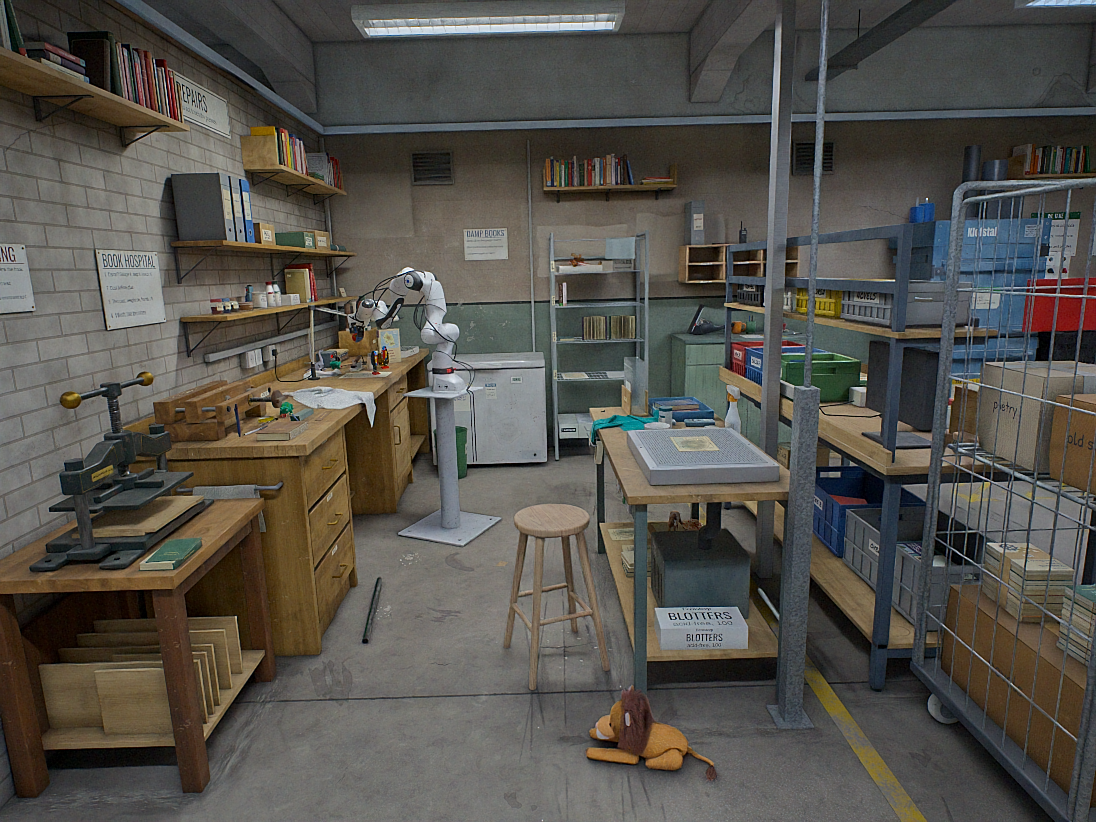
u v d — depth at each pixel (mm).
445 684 2539
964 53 5315
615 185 5269
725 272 5628
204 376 3319
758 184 5492
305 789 2037
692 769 2075
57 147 2320
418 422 5744
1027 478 1759
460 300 5646
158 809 1974
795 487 2113
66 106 2221
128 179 2731
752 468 2270
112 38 2329
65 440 2318
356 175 5439
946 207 5546
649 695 2440
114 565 1917
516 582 2687
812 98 5367
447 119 5364
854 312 2519
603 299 5659
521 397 5184
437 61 5279
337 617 3058
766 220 5549
